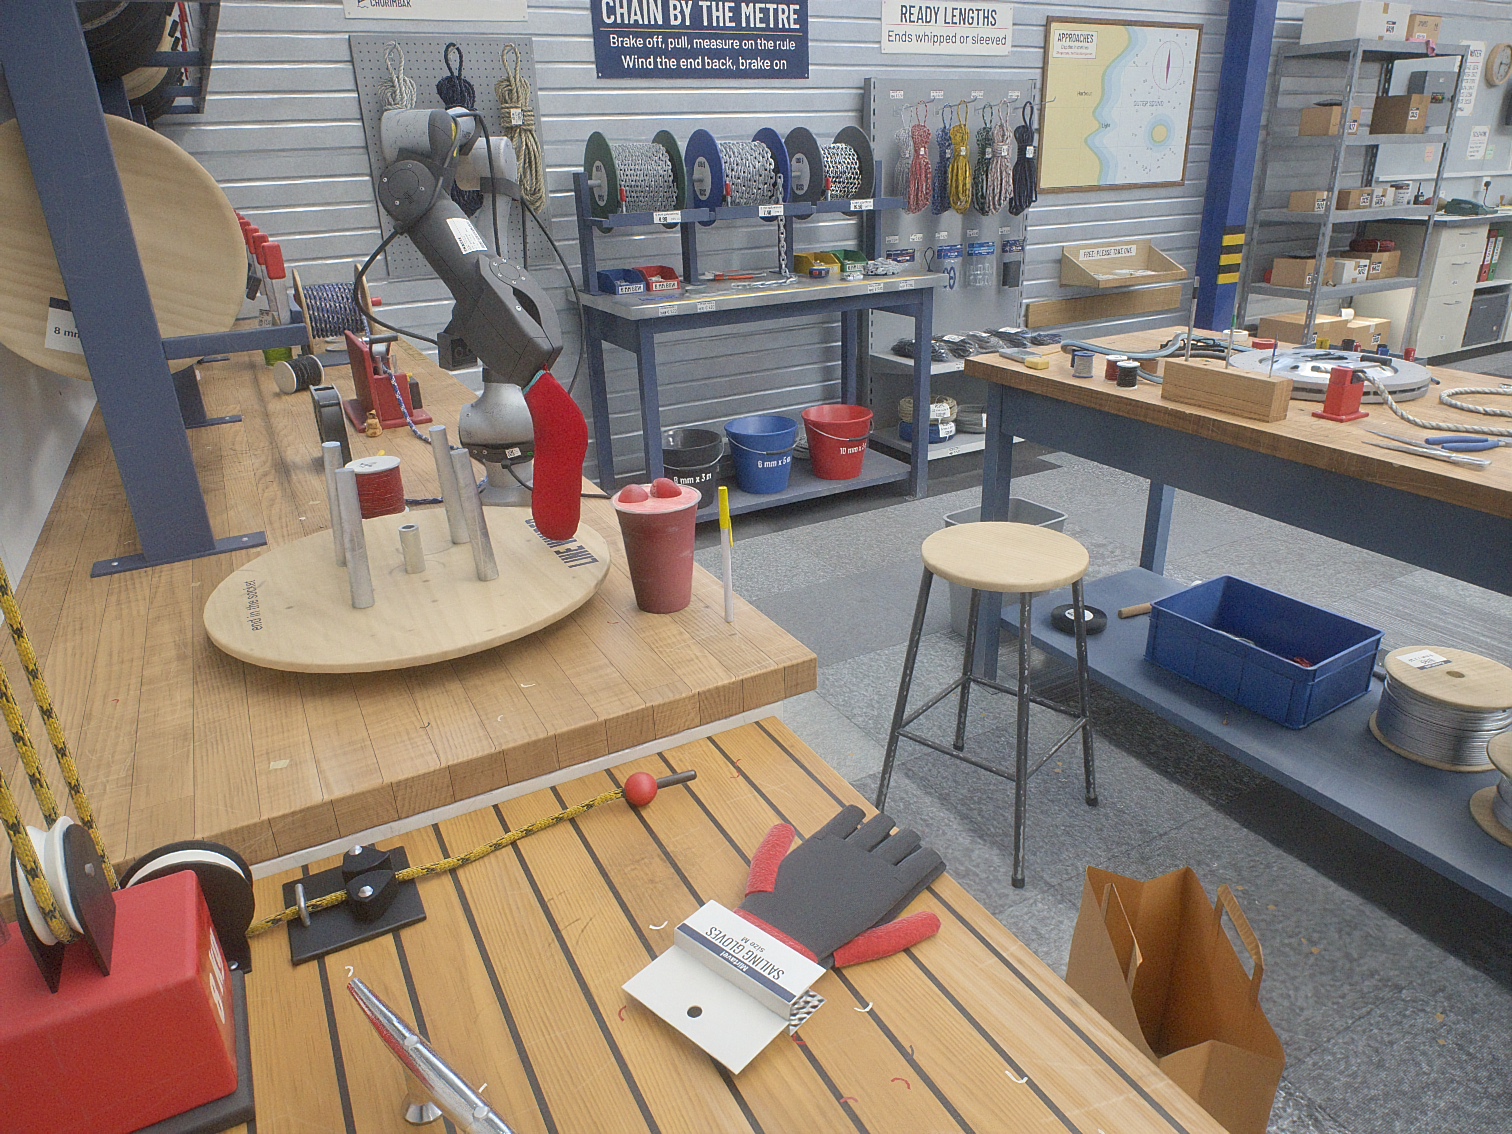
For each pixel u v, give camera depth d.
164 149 1.130
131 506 1.179
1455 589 3.094
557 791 0.834
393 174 1.046
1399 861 1.943
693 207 3.585
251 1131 0.544
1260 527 3.643
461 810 0.810
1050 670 2.705
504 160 1.274
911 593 3.202
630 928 0.682
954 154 4.043
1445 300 5.767
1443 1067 1.506
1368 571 3.244
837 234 4.195
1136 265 5.086
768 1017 0.593
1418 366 1.945
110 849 0.700
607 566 1.056
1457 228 5.584
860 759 2.340
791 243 3.824
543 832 0.783
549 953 0.663
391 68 3.083
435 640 0.901
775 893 0.677
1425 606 2.990
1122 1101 0.545
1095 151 4.714
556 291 3.701
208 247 1.185
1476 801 1.782
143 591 1.136
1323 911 1.826
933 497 4.071
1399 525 1.555
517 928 0.686
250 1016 0.619
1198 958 1.315
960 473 4.358
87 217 1.065
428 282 3.470
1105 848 2.014
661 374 4.019
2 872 0.679
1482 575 1.460
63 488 1.529
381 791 0.769
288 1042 0.600
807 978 0.603
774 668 0.922
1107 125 4.696
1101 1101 0.546
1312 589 3.130
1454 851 1.672
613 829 0.784
